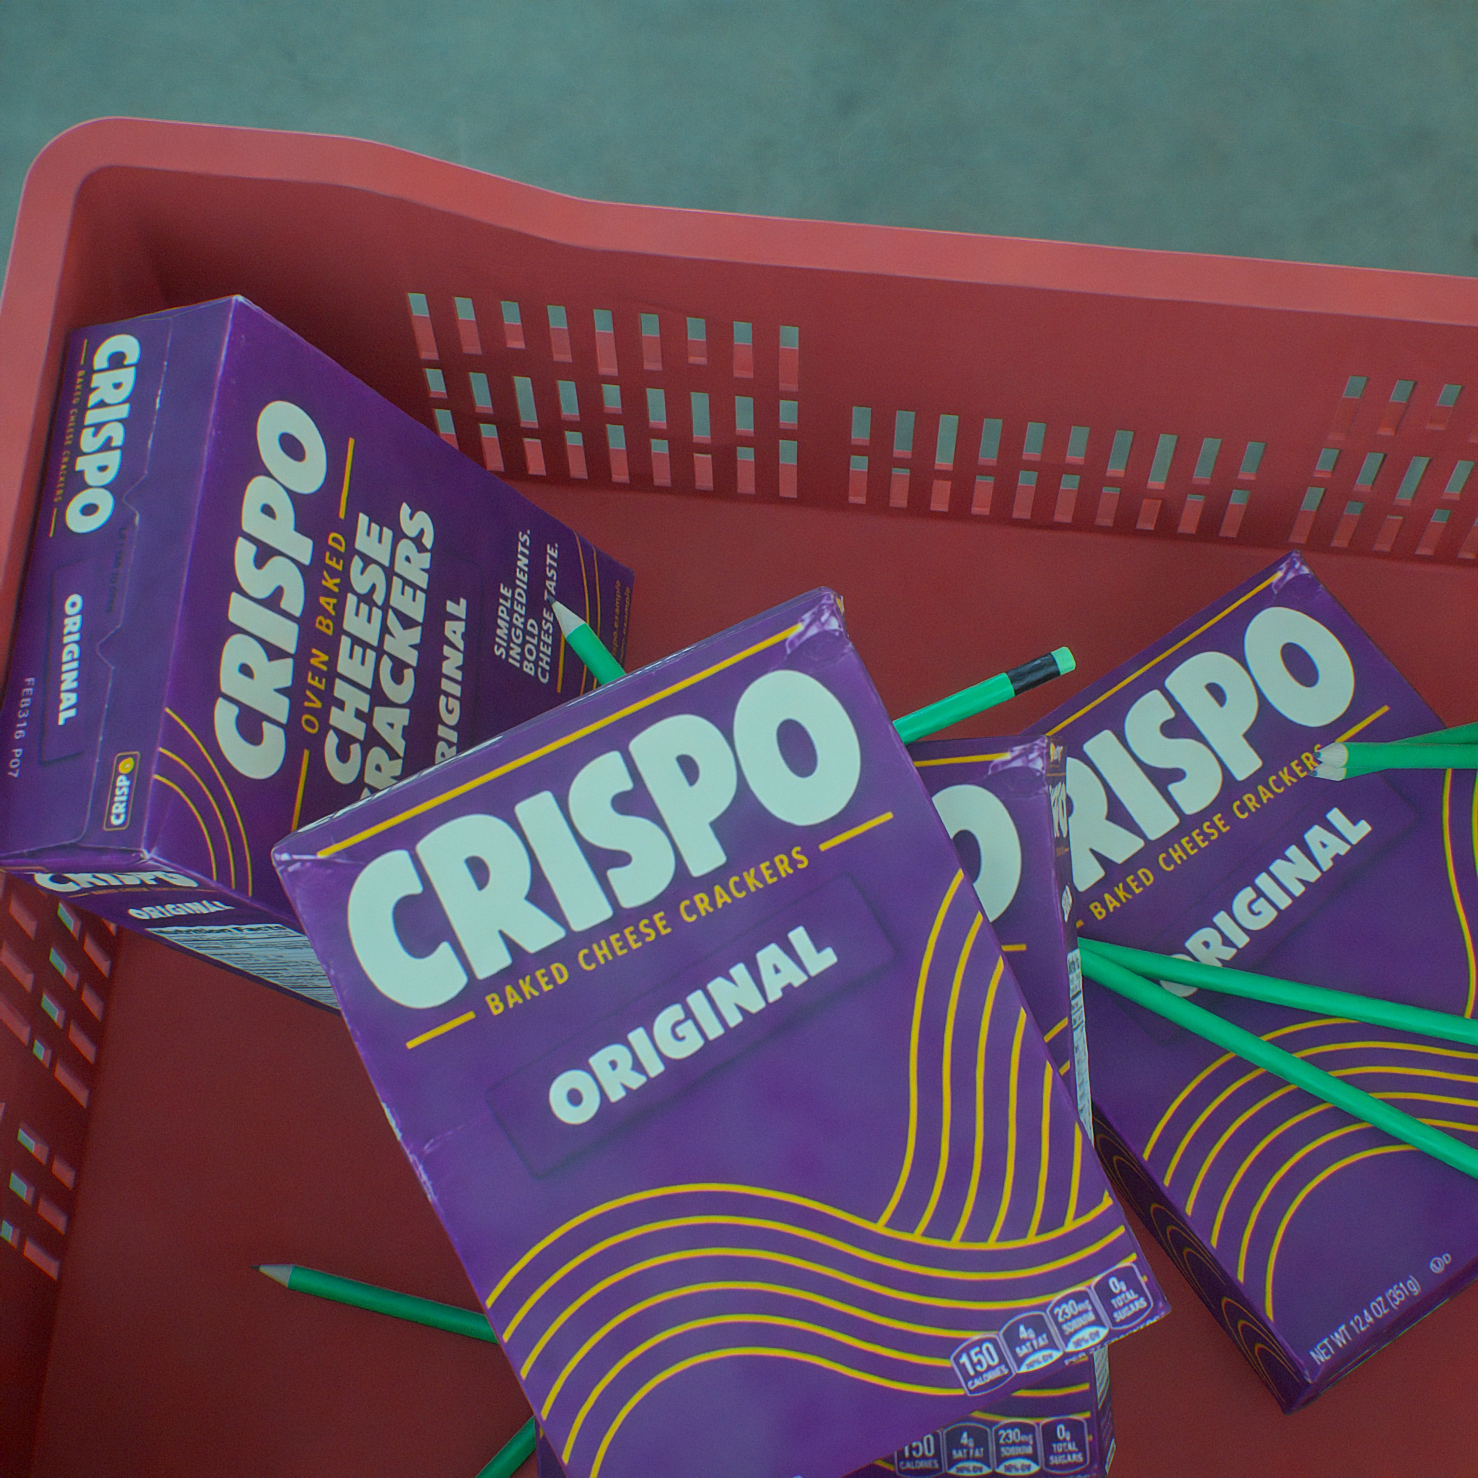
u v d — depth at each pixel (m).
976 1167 0.835
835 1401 0.833
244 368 0.888
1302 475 1.036
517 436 1.066
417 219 0.933
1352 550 1.087
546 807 0.827
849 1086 0.835
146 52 1.173
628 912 0.833
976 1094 0.835
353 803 0.888
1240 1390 1.002
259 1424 0.999
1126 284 0.935
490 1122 0.836
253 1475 0.994
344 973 0.832
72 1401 1.002
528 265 0.953
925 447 1.044
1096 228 1.150
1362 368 0.962
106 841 0.847
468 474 0.977
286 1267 0.991
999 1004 0.836
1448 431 0.996
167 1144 1.028
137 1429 0.999
